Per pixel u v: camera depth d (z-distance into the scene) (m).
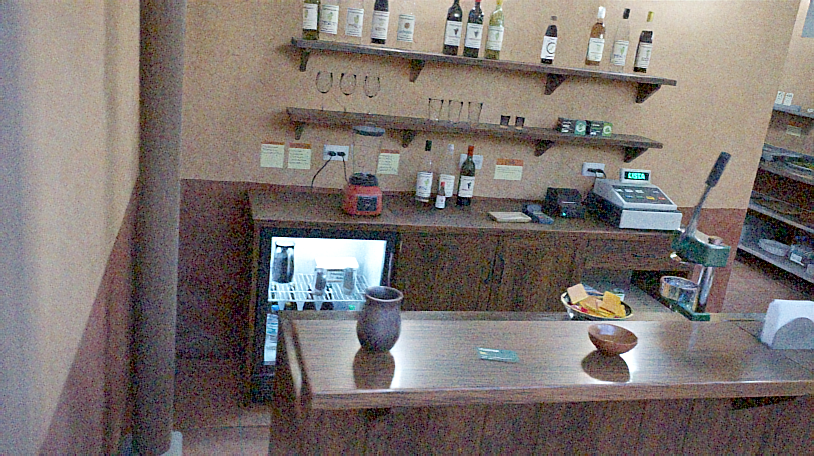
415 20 3.476
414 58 3.305
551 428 1.729
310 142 3.522
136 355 2.544
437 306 3.400
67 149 1.546
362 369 1.410
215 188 3.472
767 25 3.963
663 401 1.792
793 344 1.758
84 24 1.709
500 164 3.805
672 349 1.679
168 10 2.216
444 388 1.379
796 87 6.551
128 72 2.778
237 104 3.384
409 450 1.646
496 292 3.452
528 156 3.836
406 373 1.415
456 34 3.395
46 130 1.327
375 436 1.612
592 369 1.529
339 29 3.399
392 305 1.449
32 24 1.190
